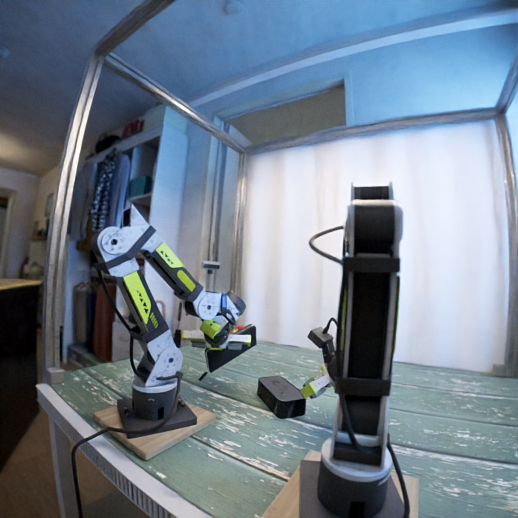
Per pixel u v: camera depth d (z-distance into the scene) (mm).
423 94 1197
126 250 451
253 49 1620
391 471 375
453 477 340
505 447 393
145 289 478
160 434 440
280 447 455
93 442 402
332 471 280
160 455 399
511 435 428
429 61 1184
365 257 291
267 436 491
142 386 474
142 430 398
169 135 1842
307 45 1555
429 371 875
